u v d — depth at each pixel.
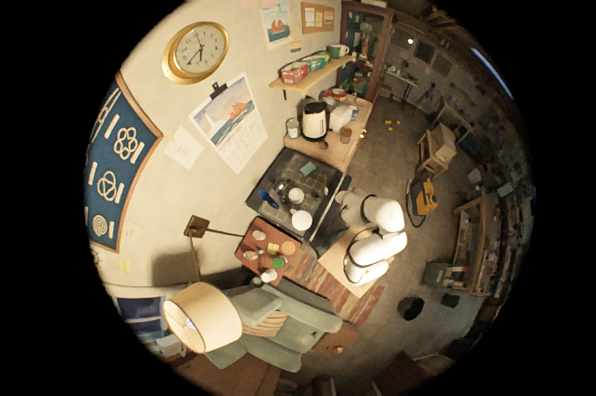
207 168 0.475
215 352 0.318
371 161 1.869
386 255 0.306
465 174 1.789
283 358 0.560
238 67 0.337
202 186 0.484
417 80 1.786
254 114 0.568
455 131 1.922
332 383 0.511
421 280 1.216
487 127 1.112
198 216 0.513
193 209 0.472
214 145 0.454
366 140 2.012
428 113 2.198
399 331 0.951
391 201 0.323
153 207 0.270
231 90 0.381
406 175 1.783
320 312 0.754
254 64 0.385
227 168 0.589
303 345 0.724
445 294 1.037
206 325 0.177
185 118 0.283
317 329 0.800
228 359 0.322
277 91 0.614
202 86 0.271
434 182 1.733
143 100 0.109
